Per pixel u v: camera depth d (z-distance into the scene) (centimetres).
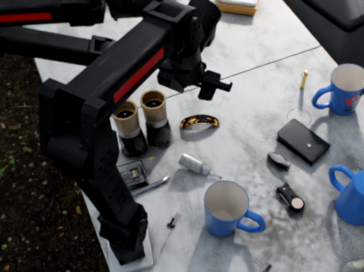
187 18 64.3
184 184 99.3
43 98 52.2
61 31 125.3
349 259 90.8
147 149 104.1
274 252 91.1
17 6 88.8
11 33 96.2
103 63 55.9
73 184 183.5
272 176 101.1
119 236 83.5
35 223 173.5
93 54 99.7
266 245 91.9
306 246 92.0
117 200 68.1
